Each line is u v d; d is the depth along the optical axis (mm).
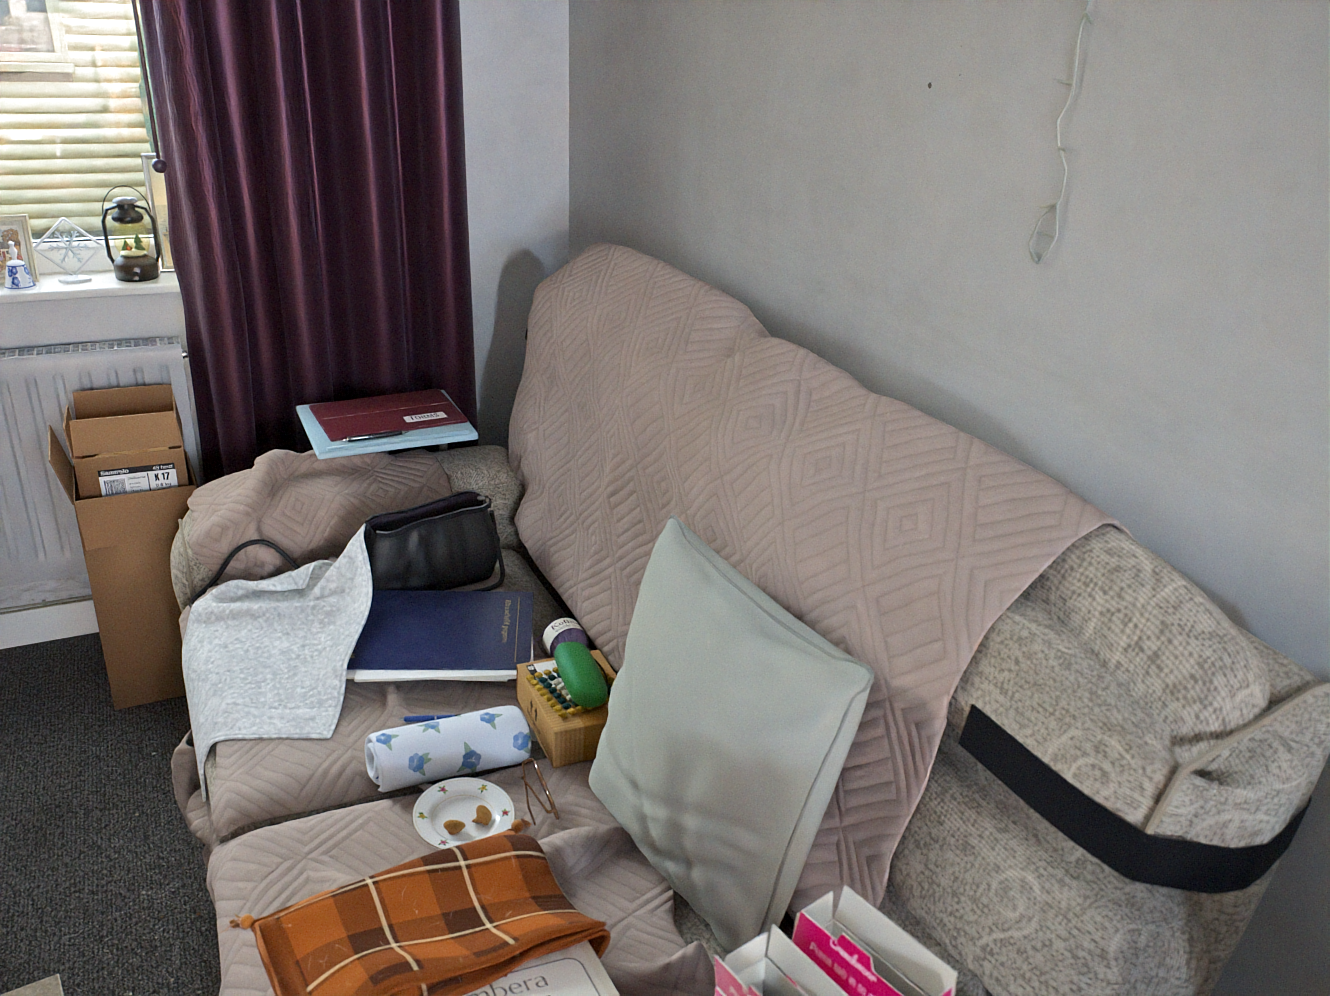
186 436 2717
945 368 1672
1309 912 1248
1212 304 1243
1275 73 1141
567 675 1801
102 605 2518
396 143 2737
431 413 2541
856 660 1316
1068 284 1429
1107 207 1355
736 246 2197
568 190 2982
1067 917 1133
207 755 1846
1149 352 1329
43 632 2859
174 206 2536
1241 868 1038
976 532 1287
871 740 1370
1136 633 1120
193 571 2285
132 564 2510
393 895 1345
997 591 1224
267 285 2707
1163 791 1038
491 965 1234
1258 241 1183
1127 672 1122
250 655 2012
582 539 2125
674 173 2398
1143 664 1106
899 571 1332
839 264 1885
